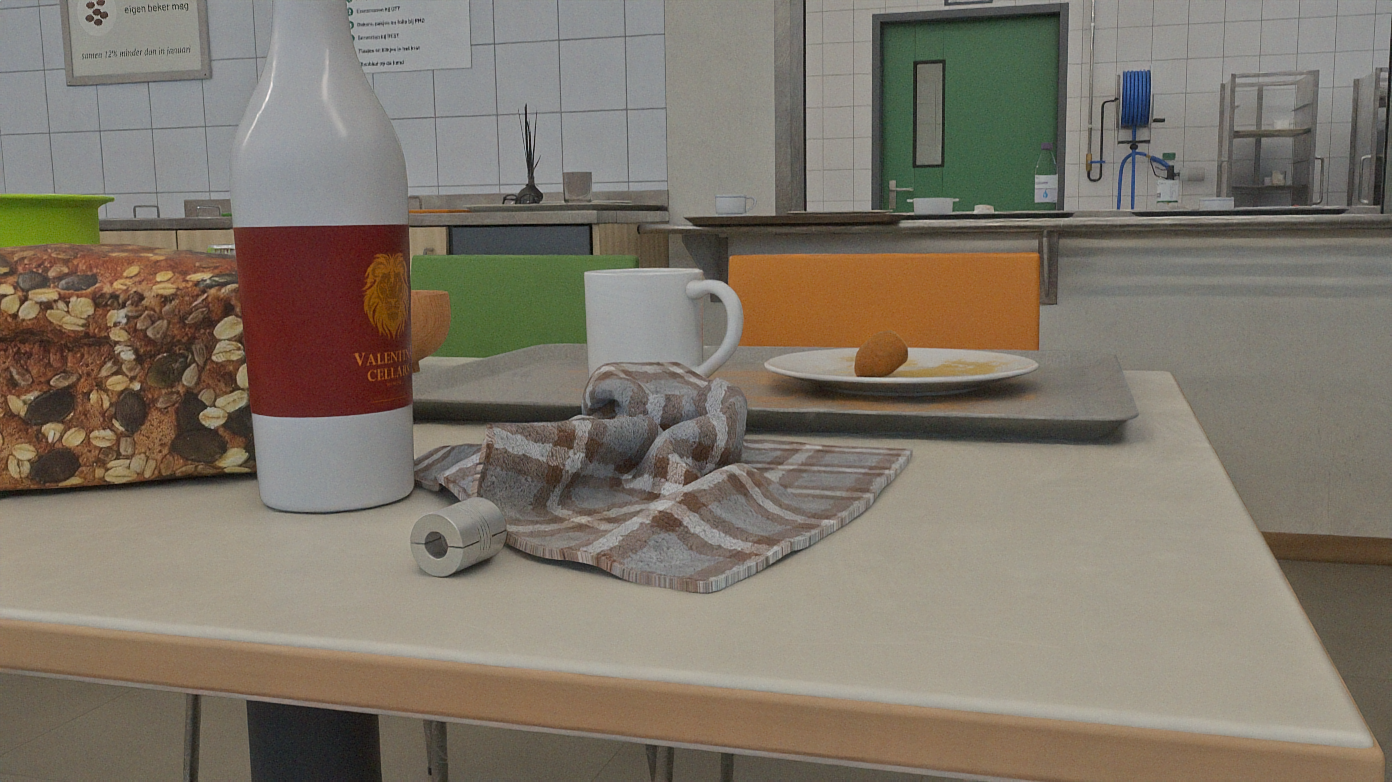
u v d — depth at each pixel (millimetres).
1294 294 3092
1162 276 3173
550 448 571
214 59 3864
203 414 654
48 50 4032
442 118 3674
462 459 647
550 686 387
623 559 479
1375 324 3050
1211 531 536
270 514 591
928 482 642
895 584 465
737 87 3416
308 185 564
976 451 725
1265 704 347
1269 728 332
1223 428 3181
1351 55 7191
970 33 7868
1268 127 7363
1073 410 833
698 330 856
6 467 627
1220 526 544
